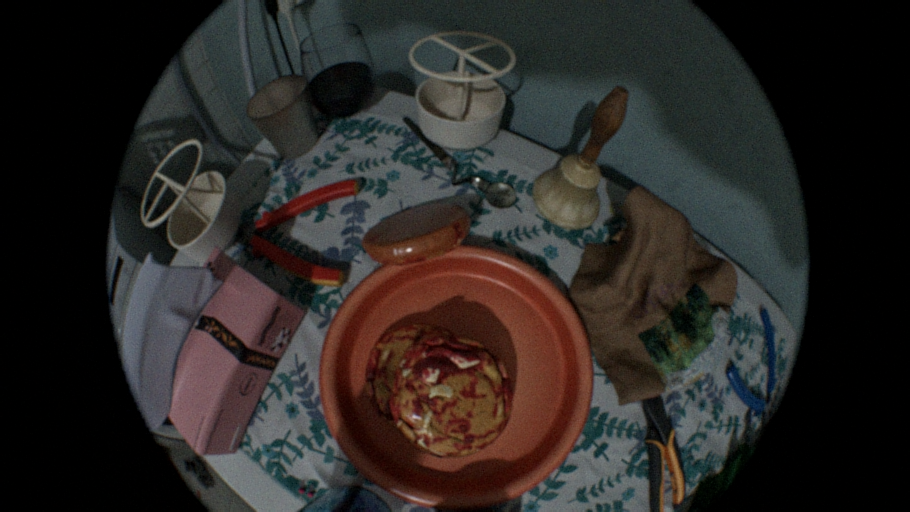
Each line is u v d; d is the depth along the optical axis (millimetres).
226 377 200
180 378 183
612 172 479
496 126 340
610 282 267
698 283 265
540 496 230
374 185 351
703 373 228
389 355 252
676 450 224
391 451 243
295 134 329
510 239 329
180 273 173
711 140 313
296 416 253
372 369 251
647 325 261
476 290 302
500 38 372
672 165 393
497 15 339
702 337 240
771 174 261
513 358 278
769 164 253
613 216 345
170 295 166
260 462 228
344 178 355
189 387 185
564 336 275
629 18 248
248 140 1187
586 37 308
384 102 410
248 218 333
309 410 256
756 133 240
